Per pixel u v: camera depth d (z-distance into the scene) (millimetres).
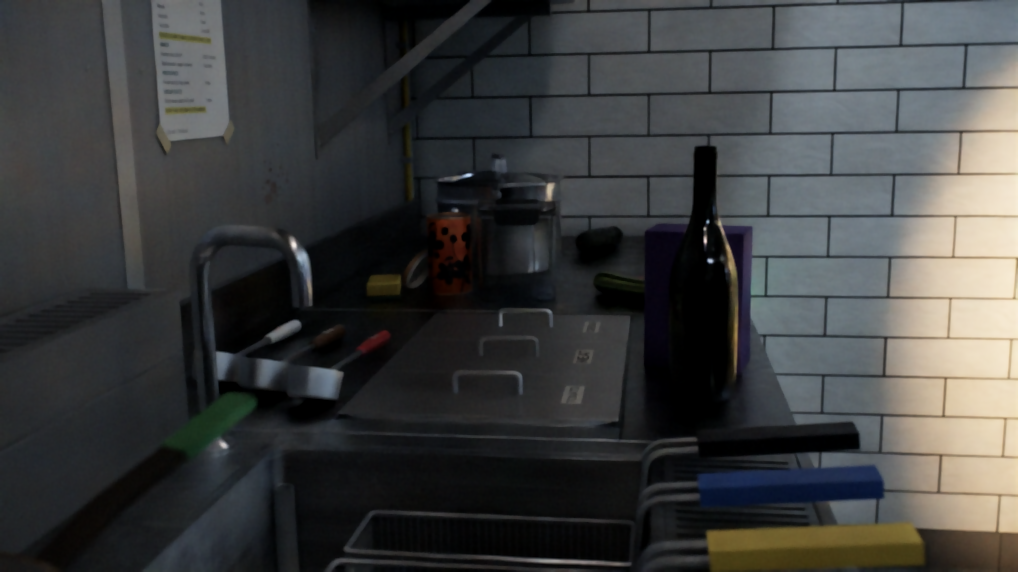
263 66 1614
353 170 2098
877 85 2413
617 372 1284
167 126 1296
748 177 2496
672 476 953
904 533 685
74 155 1091
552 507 1019
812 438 891
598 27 2481
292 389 1170
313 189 1854
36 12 1022
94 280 1132
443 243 1825
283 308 1660
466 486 1028
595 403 1158
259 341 1418
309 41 1824
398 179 2465
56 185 1059
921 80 2396
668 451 913
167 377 1067
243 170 1538
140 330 1010
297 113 1768
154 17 1260
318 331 1573
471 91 2558
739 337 1276
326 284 1877
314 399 1189
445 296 1828
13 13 986
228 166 1484
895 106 2416
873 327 2520
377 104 2275
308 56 1822
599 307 1709
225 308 1436
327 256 1881
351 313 1699
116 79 1170
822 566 682
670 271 1296
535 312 1540
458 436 1080
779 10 2413
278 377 1213
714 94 2472
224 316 1433
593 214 2569
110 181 1164
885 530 693
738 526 840
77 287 1099
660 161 2520
